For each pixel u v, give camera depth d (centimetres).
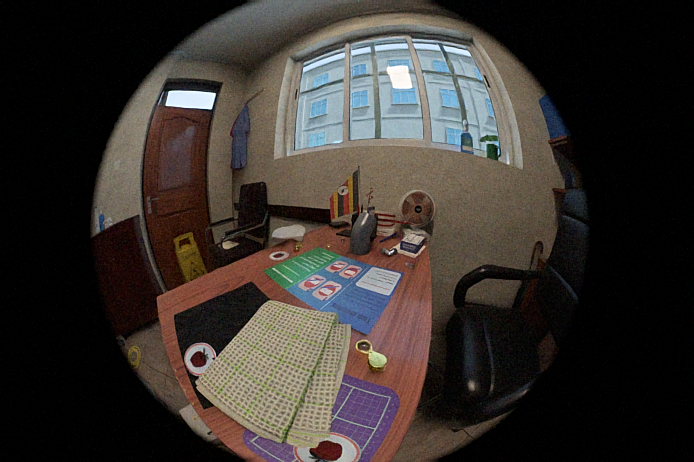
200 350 11.9
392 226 71.3
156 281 64.3
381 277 37.8
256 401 7.4
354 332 22.0
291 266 41.7
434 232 72.7
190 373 7.0
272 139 109.0
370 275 39.1
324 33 52.4
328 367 14.6
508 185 44.1
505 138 42.6
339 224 85.9
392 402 9.4
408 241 53.7
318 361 14.9
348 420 7.5
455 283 71.7
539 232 34.6
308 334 19.1
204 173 123.0
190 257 97.6
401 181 74.6
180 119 64.2
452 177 60.9
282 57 78.5
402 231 73.6
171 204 87.6
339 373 14.1
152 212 65.3
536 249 37.1
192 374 7.1
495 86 26.6
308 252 51.1
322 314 23.2
